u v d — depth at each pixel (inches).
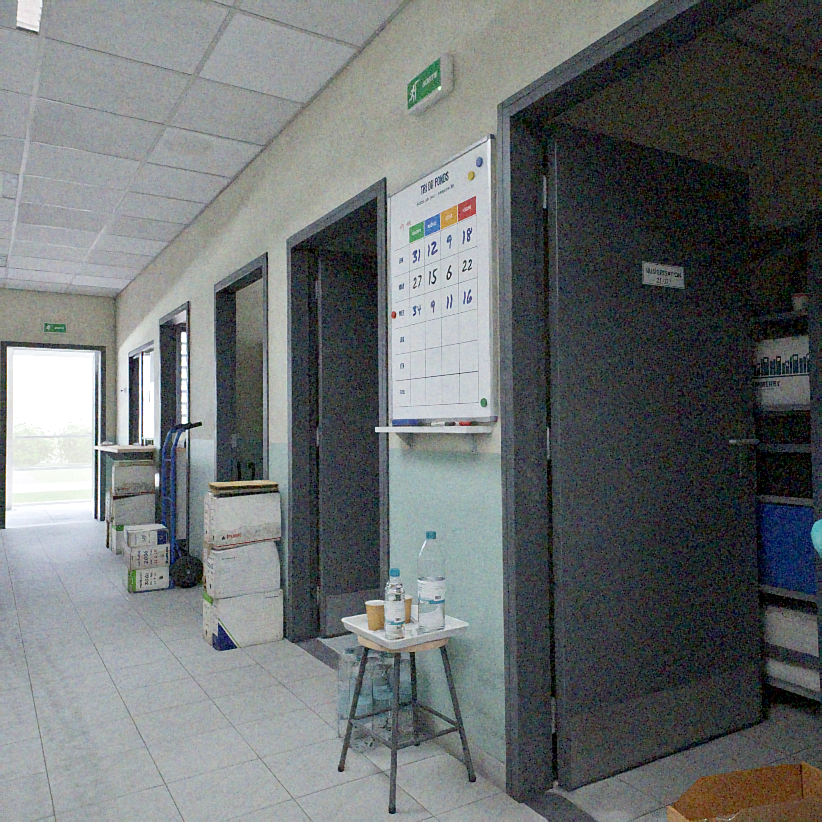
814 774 81.29
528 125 86.08
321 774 89.63
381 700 96.55
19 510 384.75
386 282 110.87
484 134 89.58
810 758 93.78
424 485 101.16
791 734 100.74
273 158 155.30
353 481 149.65
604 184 90.76
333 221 127.29
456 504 94.25
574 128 88.29
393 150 109.58
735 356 103.67
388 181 110.89
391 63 110.26
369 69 116.57
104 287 316.00
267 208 158.56
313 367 147.60
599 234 90.07
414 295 102.77
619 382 91.20
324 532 145.89
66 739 101.19
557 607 85.82
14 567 226.66
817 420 100.92
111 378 338.73
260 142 156.53
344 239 158.59
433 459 99.17
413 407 102.82
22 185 183.92
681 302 97.87
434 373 98.05
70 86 131.35
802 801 75.26
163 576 192.58
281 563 149.70
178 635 149.71
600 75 75.03
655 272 95.18
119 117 144.10
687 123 111.15
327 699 113.68
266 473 156.89
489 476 88.11
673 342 96.80
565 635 85.14
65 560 236.94
